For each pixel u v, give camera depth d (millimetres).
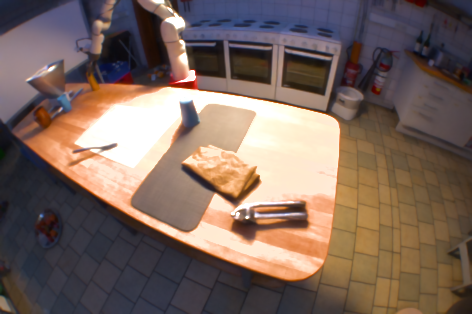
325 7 1758
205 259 841
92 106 927
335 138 664
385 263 1078
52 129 830
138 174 596
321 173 569
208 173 555
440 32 1258
